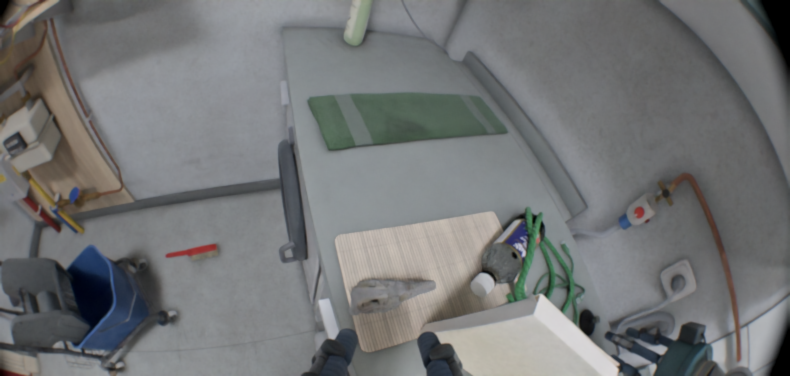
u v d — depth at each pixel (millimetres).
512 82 698
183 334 841
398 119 541
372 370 287
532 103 650
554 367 175
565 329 153
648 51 303
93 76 429
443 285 375
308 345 1016
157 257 966
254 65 756
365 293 289
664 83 292
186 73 653
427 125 557
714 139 205
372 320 320
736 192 163
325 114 487
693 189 257
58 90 335
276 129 1046
